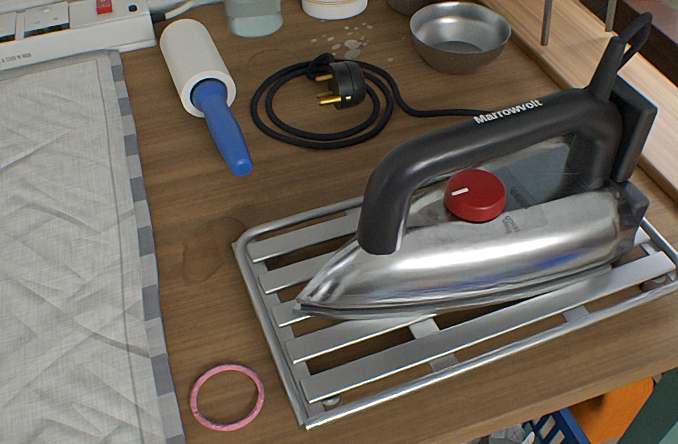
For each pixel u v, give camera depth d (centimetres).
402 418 40.8
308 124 60.5
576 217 42.5
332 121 60.8
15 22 68.4
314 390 39.8
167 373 41.6
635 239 47.7
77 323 43.7
